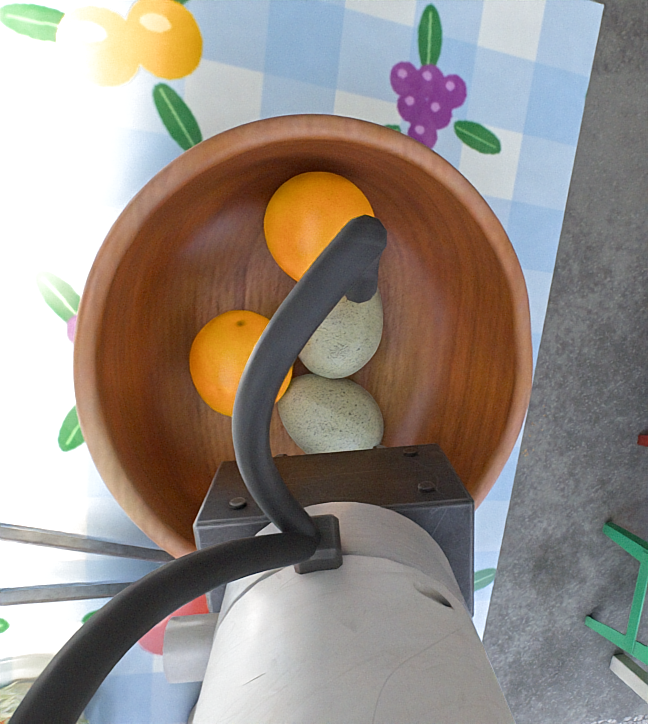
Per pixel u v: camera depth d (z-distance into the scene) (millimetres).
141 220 245
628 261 1311
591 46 392
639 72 1205
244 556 98
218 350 298
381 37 352
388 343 385
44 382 346
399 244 356
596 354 1348
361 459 219
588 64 395
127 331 312
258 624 117
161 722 424
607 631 1474
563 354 1321
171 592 81
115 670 404
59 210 326
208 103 334
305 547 117
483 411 351
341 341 316
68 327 342
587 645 1574
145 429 329
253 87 339
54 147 318
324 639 104
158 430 338
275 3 331
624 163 1247
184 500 330
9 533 347
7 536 343
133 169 332
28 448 352
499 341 331
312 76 347
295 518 117
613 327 1343
